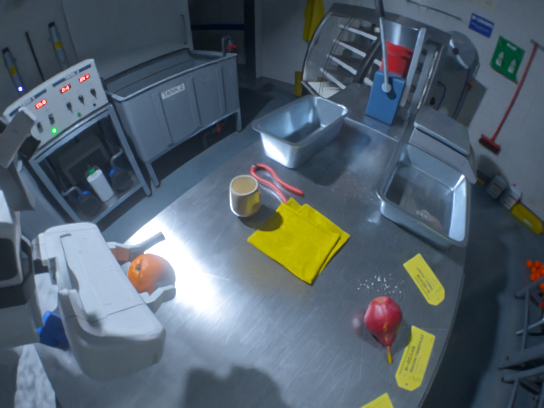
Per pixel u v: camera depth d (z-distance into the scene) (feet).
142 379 1.000
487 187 6.113
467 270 4.382
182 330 1.212
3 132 0.236
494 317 3.509
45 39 2.928
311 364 1.101
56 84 2.625
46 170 4.863
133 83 5.513
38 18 2.399
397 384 0.975
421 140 2.174
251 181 1.643
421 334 1.145
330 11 4.596
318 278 1.430
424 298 1.297
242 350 1.155
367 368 1.060
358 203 1.822
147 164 5.385
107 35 4.187
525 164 4.685
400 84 2.176
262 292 1.377
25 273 0.371
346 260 1.506
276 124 2.187
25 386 0.884
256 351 1.153
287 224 1.674
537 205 4.844
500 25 2.880
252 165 2.033
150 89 4.267
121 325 0.454
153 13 4.764
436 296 1.293
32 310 0.357
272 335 1.211
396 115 2.646
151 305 0.613
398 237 1.611
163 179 6.303
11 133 0.251
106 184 4.811
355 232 1.646
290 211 1.743
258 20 8.099
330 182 1.969
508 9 2.321
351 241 1.599
